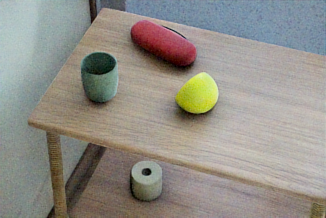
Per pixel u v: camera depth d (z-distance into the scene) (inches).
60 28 57.99
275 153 48.12
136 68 54.32
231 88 52.81
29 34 52.49
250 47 56.35
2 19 47.76
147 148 48.31
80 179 71.76
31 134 57.50
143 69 54.25
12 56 50.62
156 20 58.76
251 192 62.71
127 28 57.92
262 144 48.71
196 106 49.13
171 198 62.11
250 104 51.59
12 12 48.94
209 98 49.07
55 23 56.73
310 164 47.44
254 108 51.29
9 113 52.46
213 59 55.21
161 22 58.57
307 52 56.00
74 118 50.31
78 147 69.87
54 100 51.63
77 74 53.73
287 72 54.21
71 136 49.79
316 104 51.68
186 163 47.59
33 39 53.39
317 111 51.15
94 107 51.15
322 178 46.57
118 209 61.16
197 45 56.44
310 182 46.31
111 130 49.50
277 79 53.61
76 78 53.40
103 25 58.17
